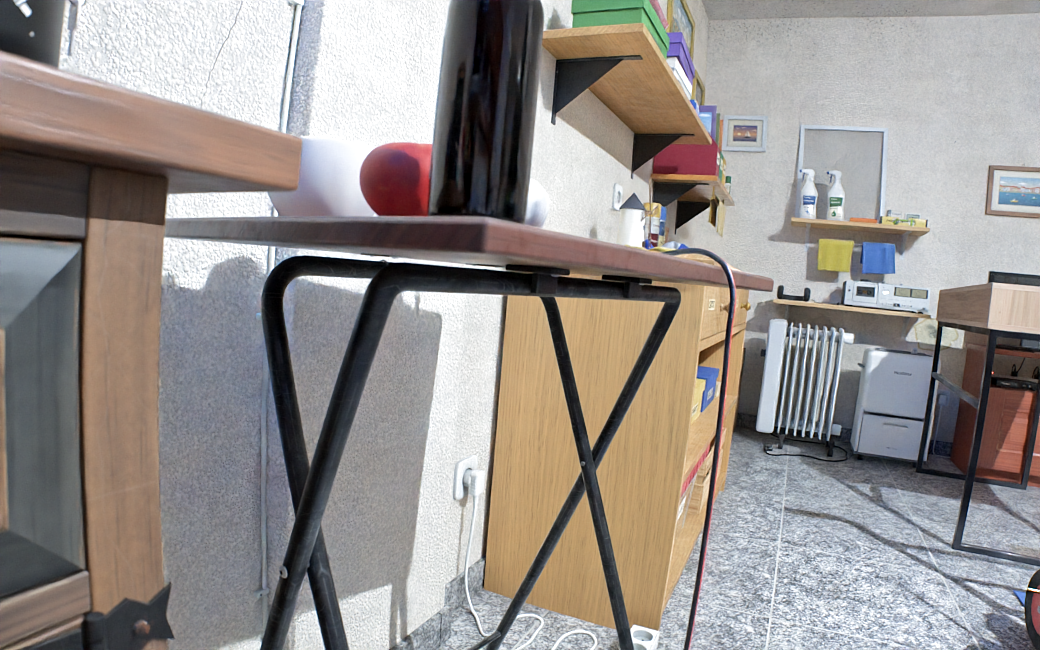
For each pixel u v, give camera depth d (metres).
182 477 0.625
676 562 1.373
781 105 3.108
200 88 0.593
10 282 0.177
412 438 0.960
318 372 0.752
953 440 2.710
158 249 0.233
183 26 0.561
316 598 0.439
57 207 0.193
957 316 2.016
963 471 2.477
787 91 3.090
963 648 1.121
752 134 3.173
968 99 2.695
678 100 1.628
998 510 1.993
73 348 0.201
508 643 1.119
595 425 1.204
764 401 2.808
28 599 0.192
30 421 0.185
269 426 0.729
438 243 0.284
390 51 0.801
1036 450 2.268
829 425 2.695
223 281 0.656
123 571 0.227
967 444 2.481
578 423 0.787
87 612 0.217
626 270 0.382
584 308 1.208
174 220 0.468
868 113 2.914
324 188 0.444
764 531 1.768
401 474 0.942
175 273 0.597
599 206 1.801
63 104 0.169
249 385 0.706
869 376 2.604
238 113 0.643
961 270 2.747
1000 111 2.633
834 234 3.019
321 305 0.745
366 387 0.843
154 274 0.233
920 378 2.503
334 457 0.395
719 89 3.249
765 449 2.713
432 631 1.052
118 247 0.216
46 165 0.187
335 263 0.537
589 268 0.368
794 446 2.858
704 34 3.155
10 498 0.179
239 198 0.662
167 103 0.203
